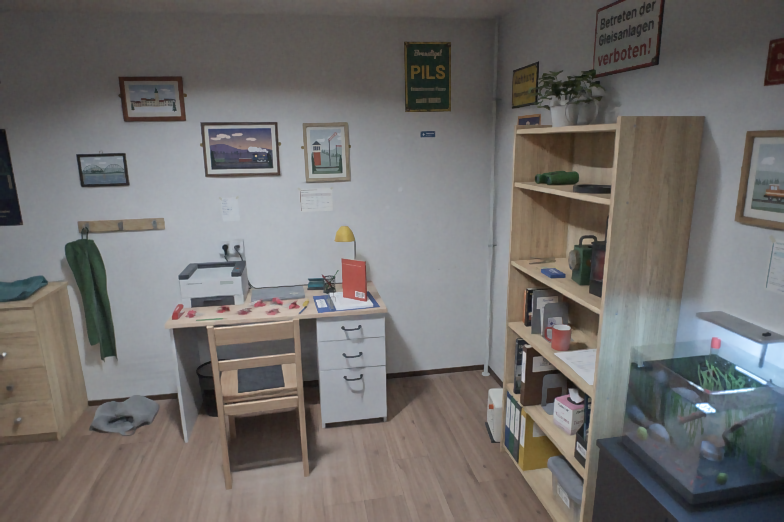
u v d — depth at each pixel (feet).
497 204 10.886
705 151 5.186
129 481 8.221
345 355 9.261
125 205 9.852
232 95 9.708
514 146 7.524
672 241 5.432
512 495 7.751
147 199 9.896
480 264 11.446
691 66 5.295
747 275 4.771
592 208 7.266
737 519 4.005
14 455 8.947
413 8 9.280
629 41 6.229
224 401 7.886
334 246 10.768
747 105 4.653
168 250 10.199
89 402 10.628
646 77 5.998
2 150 9.244
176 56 9.377
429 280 11.327
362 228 10.778
